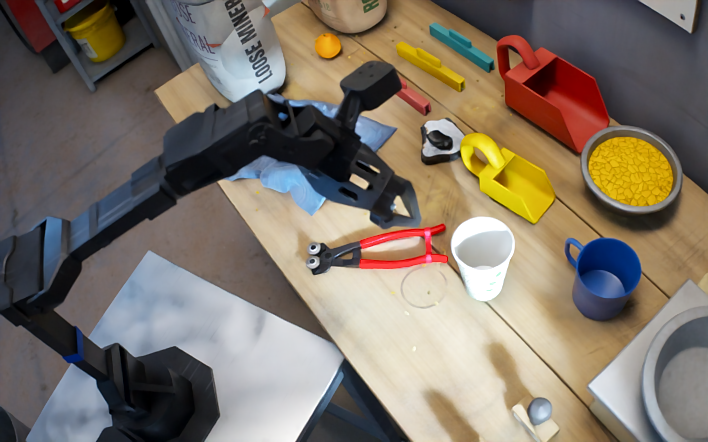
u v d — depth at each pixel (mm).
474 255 786
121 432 826
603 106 884
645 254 765
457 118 981
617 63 844
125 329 999
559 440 651
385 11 1150
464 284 777
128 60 2926
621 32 791
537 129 933
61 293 525
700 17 625
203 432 851
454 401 711
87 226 530
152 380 838
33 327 596
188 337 965
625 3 743
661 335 541
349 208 918
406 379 742
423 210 887
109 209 526
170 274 1049
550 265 790
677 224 778
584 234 806
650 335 602
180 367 924
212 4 886
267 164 1005
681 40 686
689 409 532
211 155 491
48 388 1862
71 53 2608
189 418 865
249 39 961
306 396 865
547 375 703
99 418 904
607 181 789
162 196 507
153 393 825
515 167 867
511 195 815
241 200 973
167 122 2534
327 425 1621
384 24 1172
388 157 961
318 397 860
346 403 1649
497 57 952
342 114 549
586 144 822
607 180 790
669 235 772
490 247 769
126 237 2191
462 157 883
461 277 818
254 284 1948
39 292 514
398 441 1405
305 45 1183
